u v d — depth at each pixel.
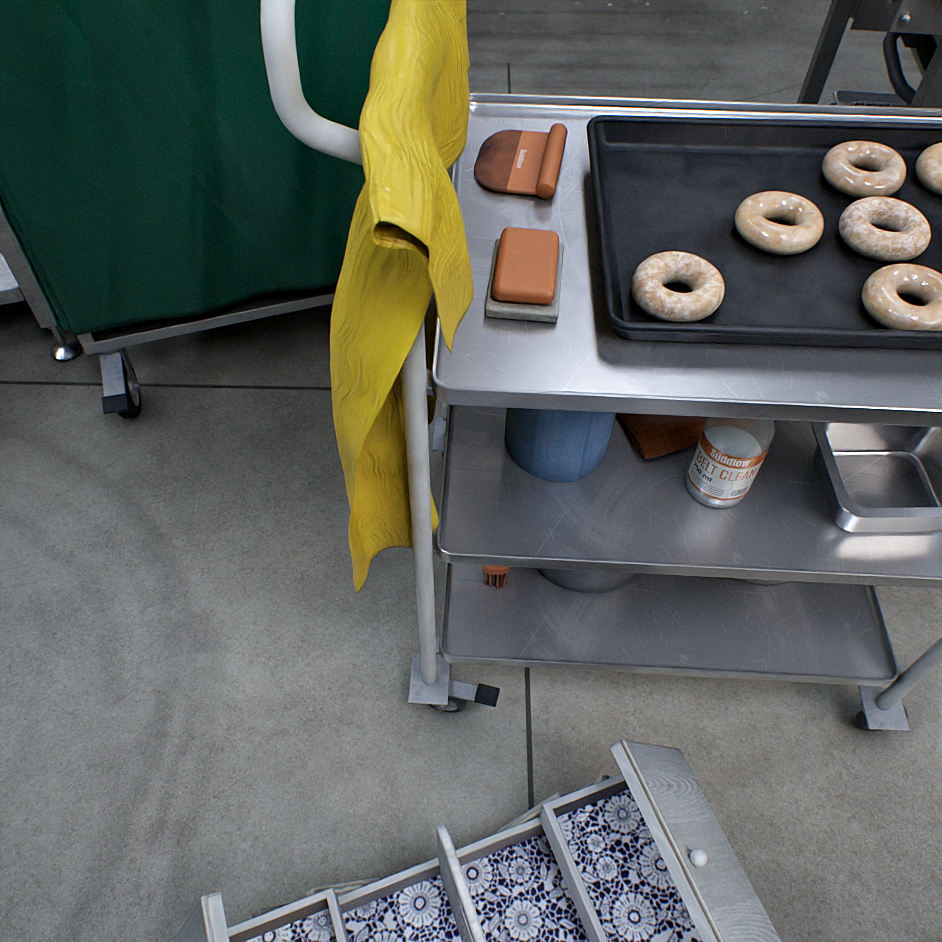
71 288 1.439
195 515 1.566
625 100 1.032
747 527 1.006
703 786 1.274
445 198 0.565
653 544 0.991
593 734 1.321
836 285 0.842
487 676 1.378
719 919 0.863
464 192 0.937
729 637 1.226
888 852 1.219
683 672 1.188
